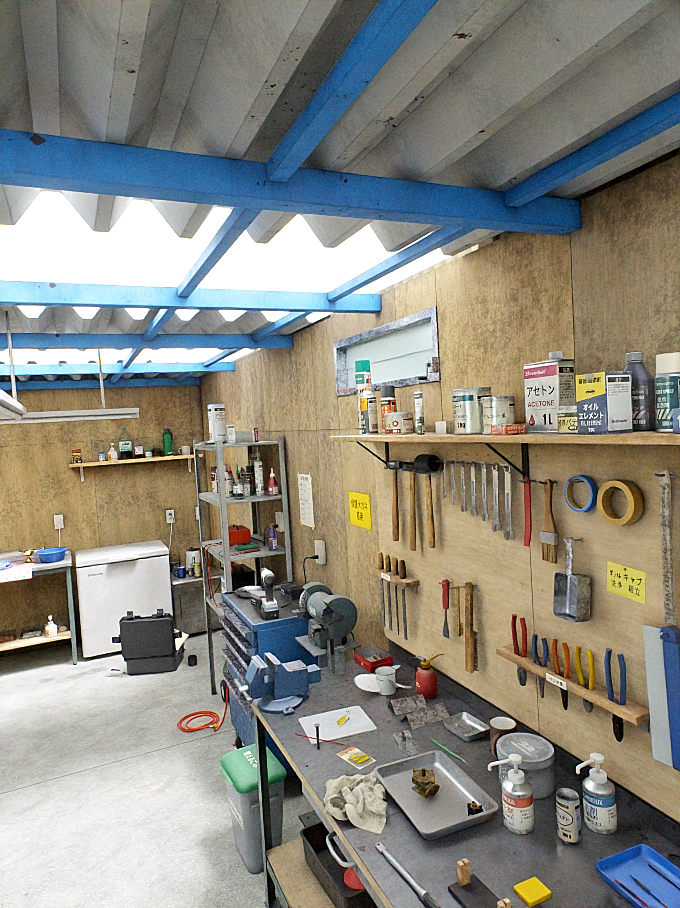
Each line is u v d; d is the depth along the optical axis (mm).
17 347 2908
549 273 1636
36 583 5396
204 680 4526
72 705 4259
